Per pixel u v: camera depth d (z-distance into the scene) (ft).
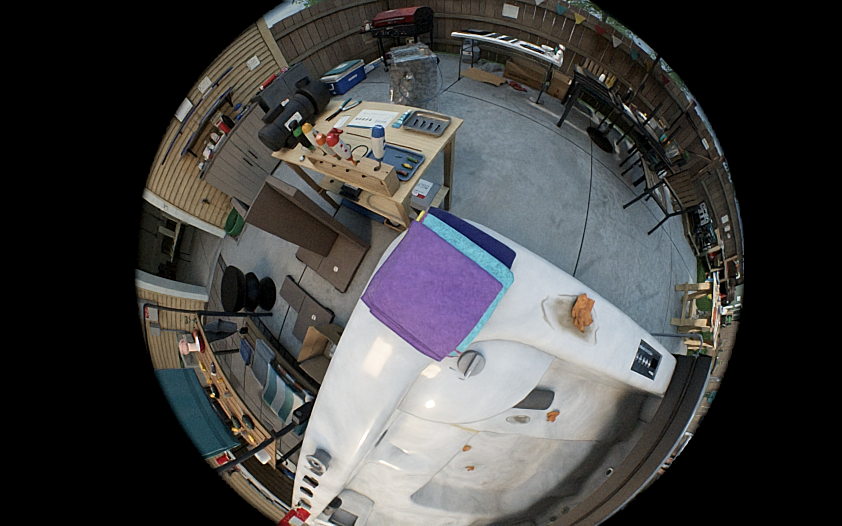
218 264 4.283
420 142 1.844
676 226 4.151
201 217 2.894
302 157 1.842
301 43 2.121
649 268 3.867
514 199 4.312
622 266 3.927
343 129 1.961
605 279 3.884
